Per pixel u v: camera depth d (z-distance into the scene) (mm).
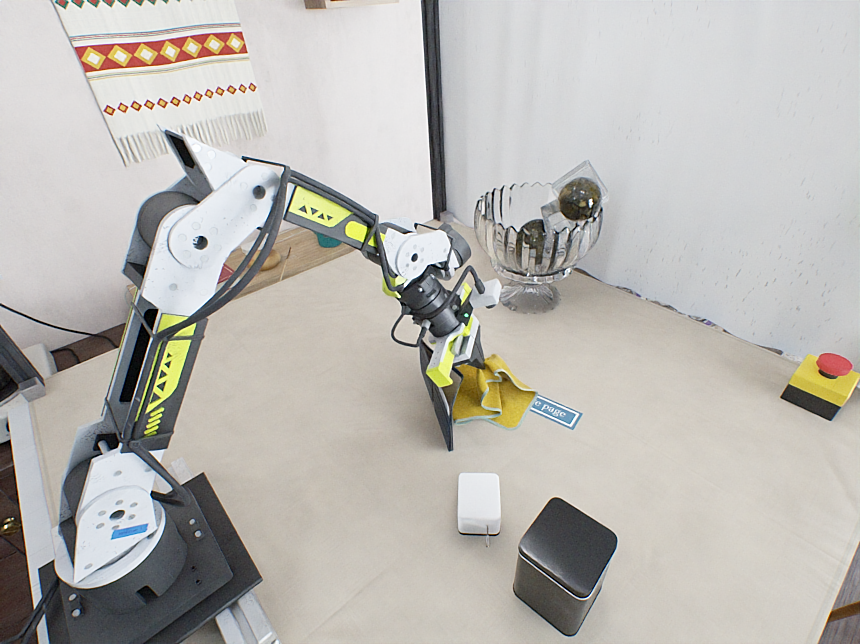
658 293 930
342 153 1564
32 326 1192
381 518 585
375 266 1117
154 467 395
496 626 480
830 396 655
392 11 1464
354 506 600
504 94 995
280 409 748
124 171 1178
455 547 550
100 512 395
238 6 1186
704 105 719
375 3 1300
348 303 991
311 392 776
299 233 1506
